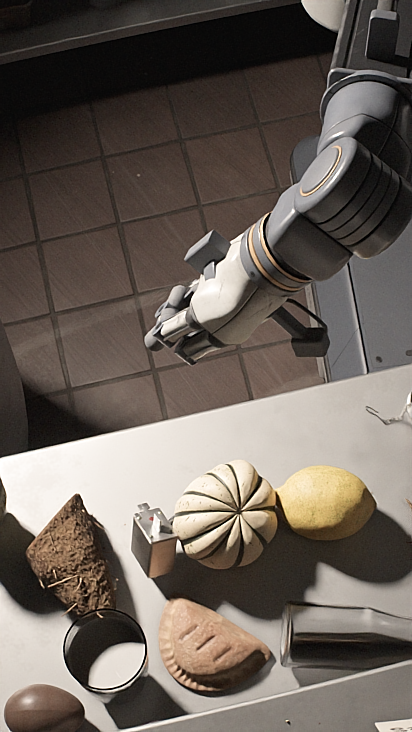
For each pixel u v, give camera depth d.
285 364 2.469
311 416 1.452
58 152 2.671
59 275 2.557
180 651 1.329
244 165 2.646
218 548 1.327
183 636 1.334
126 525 1.408
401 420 1.443
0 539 1.405
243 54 2.758
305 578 1.379
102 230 2.594
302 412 1.454
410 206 0.922
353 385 1.465
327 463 1.429
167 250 2.573
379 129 0.950
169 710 1.328
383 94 0.971
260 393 2.447
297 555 1.390
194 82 2.731
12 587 1.384
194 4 2.508
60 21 2.501
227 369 2.468
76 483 1.428
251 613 1.366
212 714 0.871
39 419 2.438
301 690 0.876
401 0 1.058
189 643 1.328
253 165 2.645
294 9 2.804
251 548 1.335
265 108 2.699
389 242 0.923
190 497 1.334
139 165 2.652
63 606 1.374
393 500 1.411
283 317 1.034
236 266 0.992
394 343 2.188
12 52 2.476
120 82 2.737
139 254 2.571
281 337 2.492
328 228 0.928
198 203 2.615
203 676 1.323
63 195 2.629
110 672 1.231
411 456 1.430
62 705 1.281
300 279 0.980
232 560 1.334
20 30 2.496
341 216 0.914
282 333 2.495
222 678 1.331
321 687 0.876
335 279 2.268
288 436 1.443
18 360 2.488
